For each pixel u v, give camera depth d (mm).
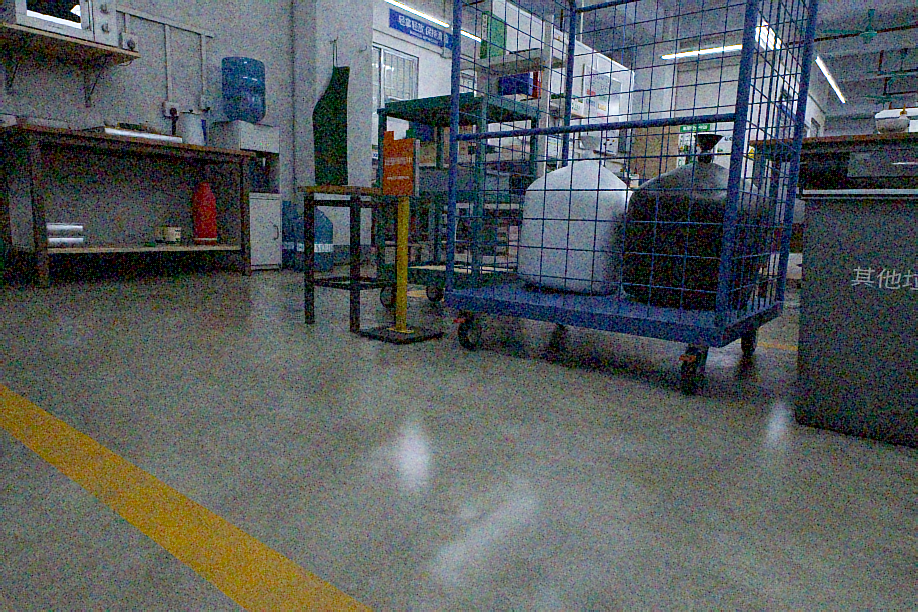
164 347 1676
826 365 1149
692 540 739
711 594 632
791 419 1224
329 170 4346
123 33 3411
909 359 1067
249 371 1453
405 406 1224
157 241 3515
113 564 650
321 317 2249
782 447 1065
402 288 1913
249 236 3587
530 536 735
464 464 944
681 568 678
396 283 2127
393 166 1863
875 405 1109
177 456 939
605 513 800
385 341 1855
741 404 1317
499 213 4804
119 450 955
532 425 1135
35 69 3135
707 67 9438
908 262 1046
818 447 1071
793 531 770
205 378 1380
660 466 963
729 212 1268
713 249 1514
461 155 4412
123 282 3105
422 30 8810
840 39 9752
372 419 1139
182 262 3876
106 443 982
